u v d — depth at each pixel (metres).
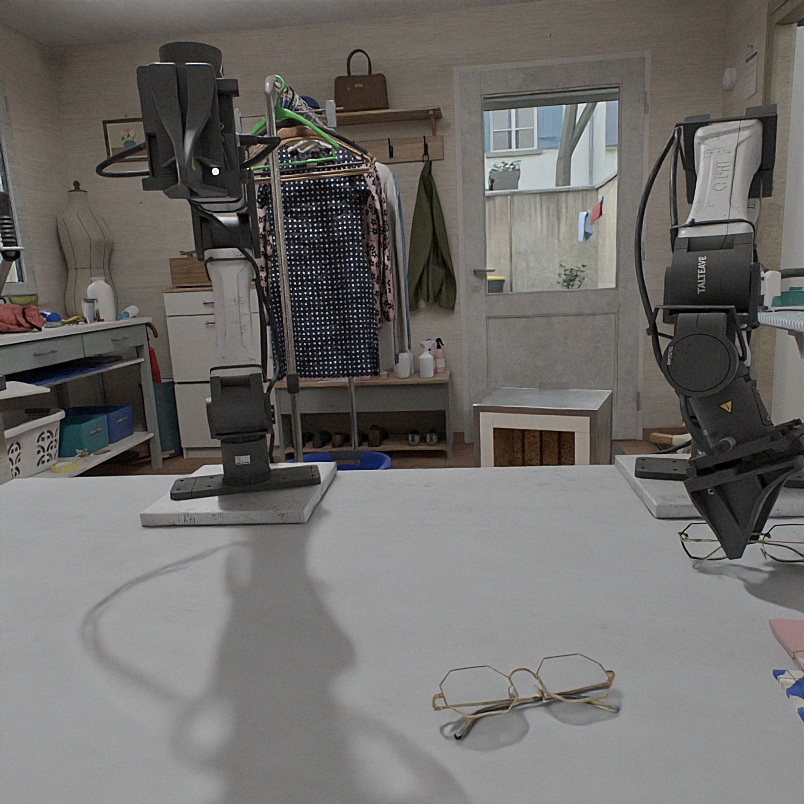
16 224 3.583
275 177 1.743
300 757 0.422
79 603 0.643
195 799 0.393
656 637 0.536
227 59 3.825
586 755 0.412
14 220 3.580
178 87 0.544
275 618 0.595
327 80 3.788
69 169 4.052
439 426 4.117
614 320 3.873
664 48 3.570
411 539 0.755
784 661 0.497
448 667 0.508
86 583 0.685
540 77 3.649
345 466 2.539
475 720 0.448
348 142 1.876
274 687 0.495
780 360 3.303
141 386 4.021
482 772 0.402
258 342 3.859
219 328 0.892
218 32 3.802
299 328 2.217
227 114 0.572
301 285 2.187
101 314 3.484
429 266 3.806
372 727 0.446
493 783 0.393
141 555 0.749
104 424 3.521
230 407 0.854
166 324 4.180
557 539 0.735
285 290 1.800
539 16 3.605
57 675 0.525
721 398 0.606
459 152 3.782
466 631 0.558
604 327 3.887
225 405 0.853
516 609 0.589
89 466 3.208
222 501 0.862
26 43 3.726
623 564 0.667
